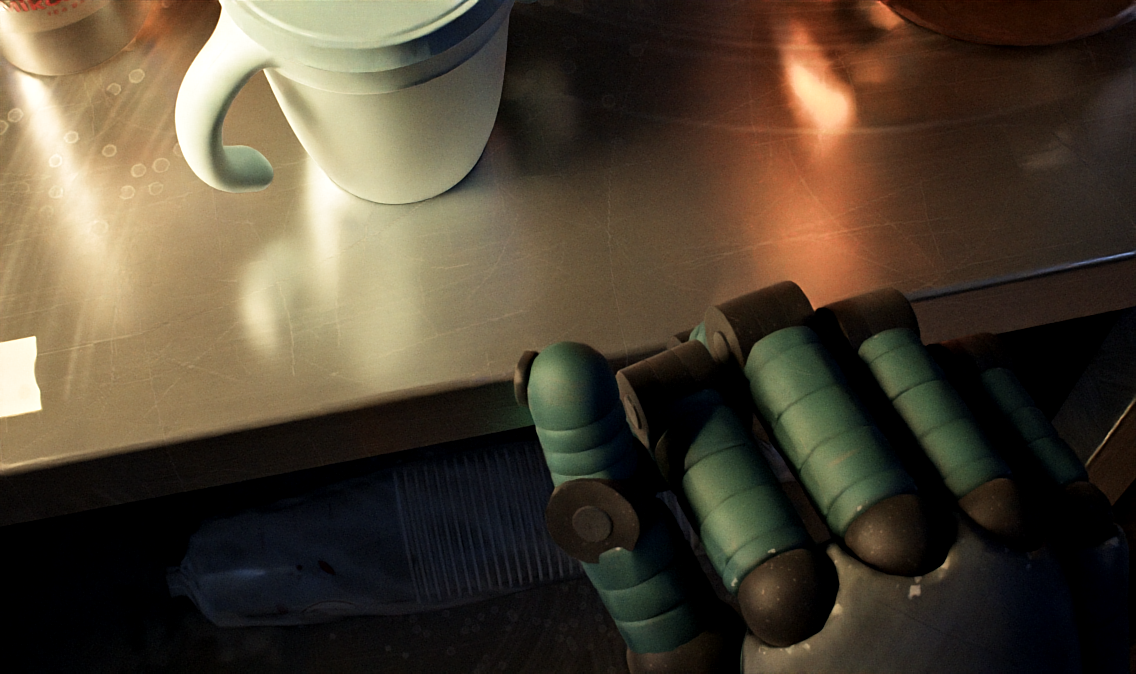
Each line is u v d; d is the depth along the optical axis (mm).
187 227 551
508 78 570
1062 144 558
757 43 574
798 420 315
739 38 575
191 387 529
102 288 543
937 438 317
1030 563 307
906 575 300
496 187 554
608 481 305
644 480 312
